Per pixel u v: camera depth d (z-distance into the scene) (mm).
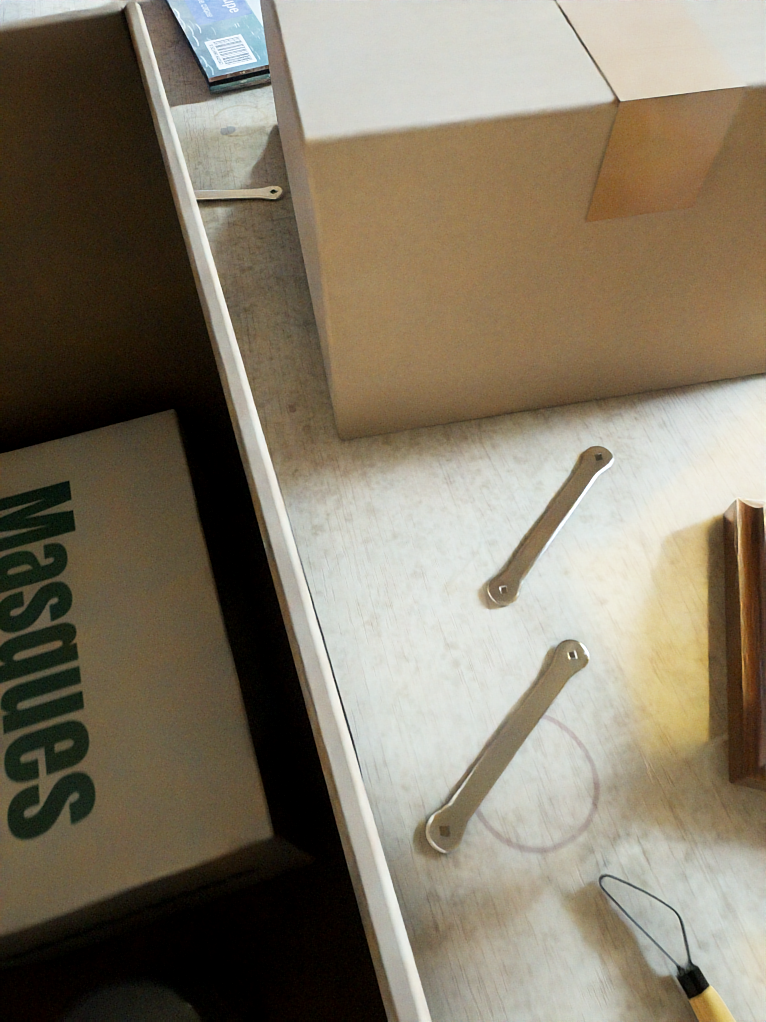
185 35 582
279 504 95
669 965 267
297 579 89
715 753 306
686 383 407
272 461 386
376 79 254
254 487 96
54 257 210
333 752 78
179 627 208
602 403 405
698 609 340
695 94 248
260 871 242
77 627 208
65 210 198
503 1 282
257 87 574
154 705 196
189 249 121
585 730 312
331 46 266
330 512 370
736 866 284
